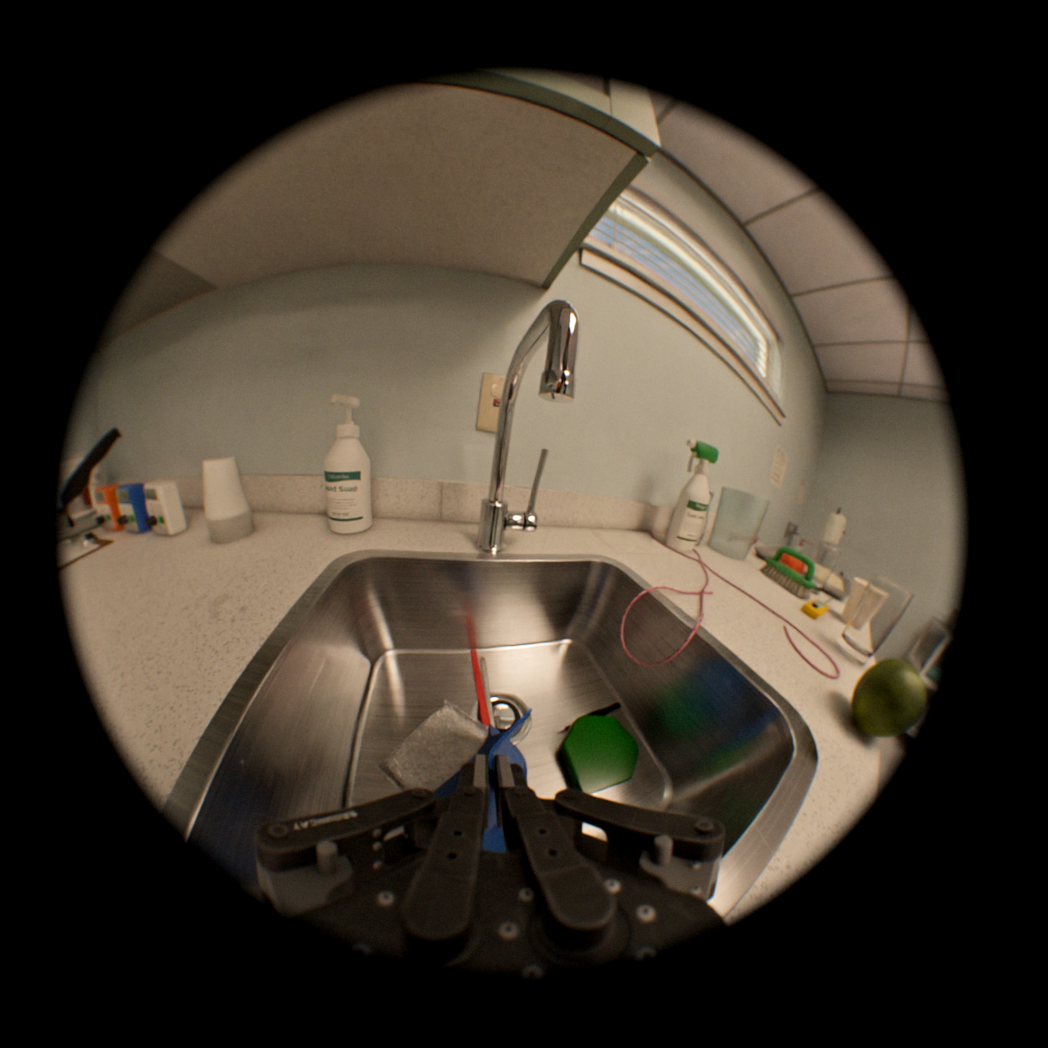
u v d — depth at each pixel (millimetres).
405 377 337
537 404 411
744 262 321
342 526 297
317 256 167
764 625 189
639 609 275
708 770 107
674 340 413
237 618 108
